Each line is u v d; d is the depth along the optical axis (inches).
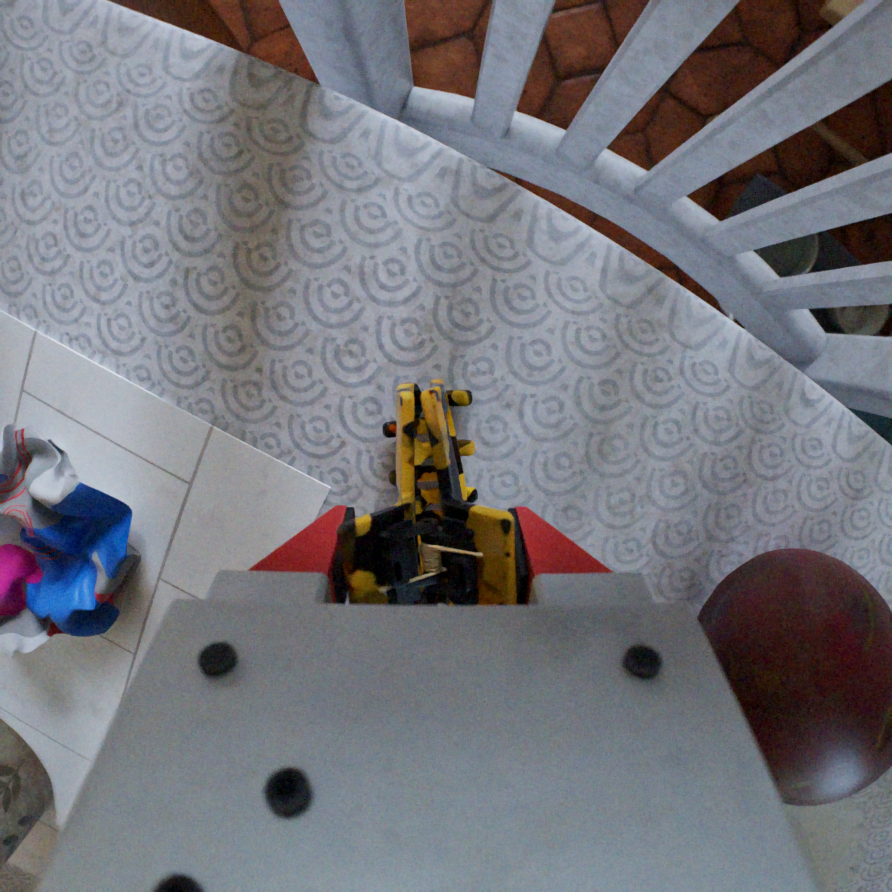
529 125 9.84
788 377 5.73
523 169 11.12
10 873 10.07
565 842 2.20
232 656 3.05
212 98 5.06
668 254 11.93
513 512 5.45
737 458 6.07
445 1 28.63
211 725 2.71
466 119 9.86
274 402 6.17
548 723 2.76
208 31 9.56
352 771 2.53
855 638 4.28
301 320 5.85
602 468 6.22
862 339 9.67
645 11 5.14
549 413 6.04
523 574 4.66
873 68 4.17
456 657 3.17
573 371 5.87
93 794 2.30
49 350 6.03
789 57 28.24
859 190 5.86
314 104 5.08
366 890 2.03
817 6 26.96
